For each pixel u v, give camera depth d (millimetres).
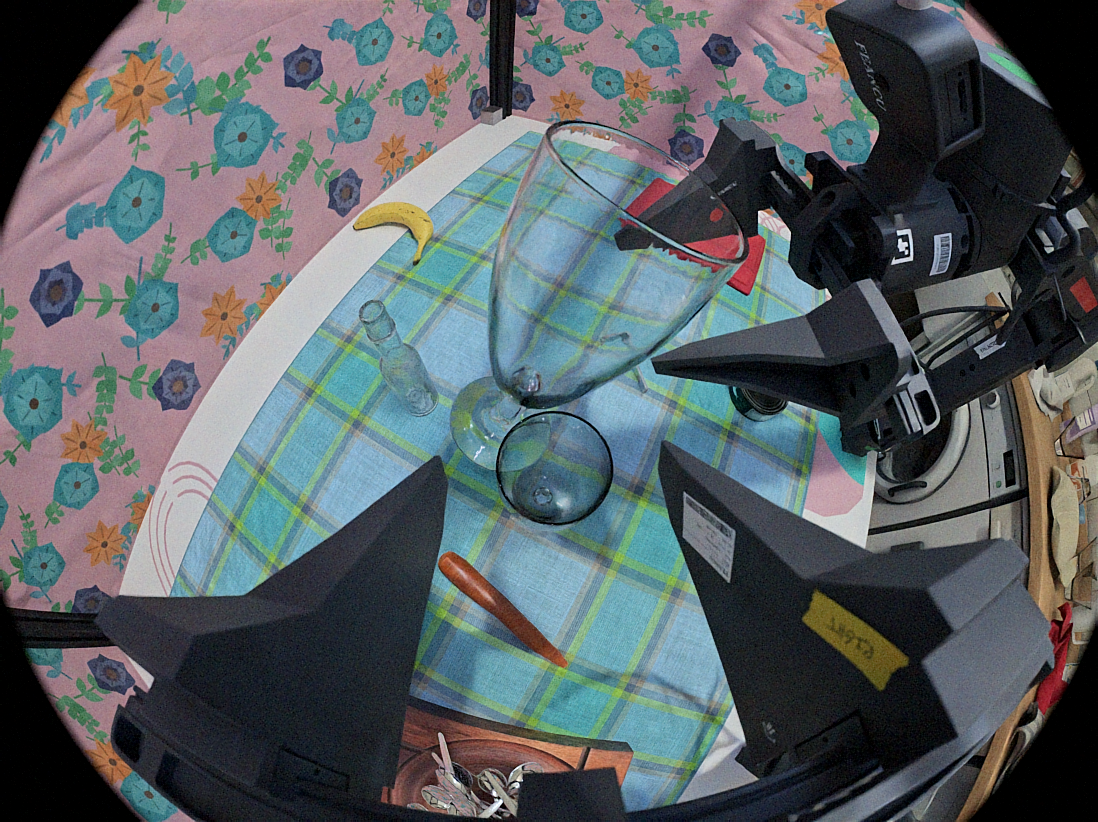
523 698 312
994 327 544
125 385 247
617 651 340
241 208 322
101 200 129
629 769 282
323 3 206
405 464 395
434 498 86
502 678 319
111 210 147
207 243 299
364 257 502
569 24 459
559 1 415
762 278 564
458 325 467
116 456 250
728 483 71
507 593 355
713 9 333
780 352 101
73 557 170
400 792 232
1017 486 383
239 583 313
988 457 506
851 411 108
